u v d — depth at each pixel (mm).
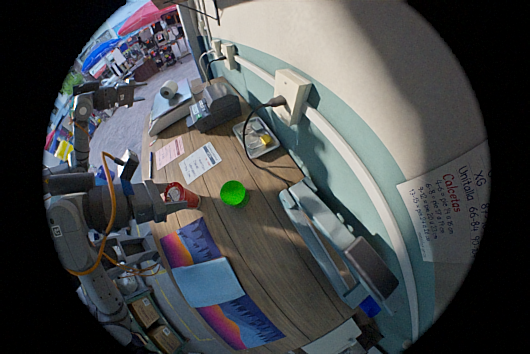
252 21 157
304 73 176
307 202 246
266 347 168
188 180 377
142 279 776
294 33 124
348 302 186
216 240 317
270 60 223
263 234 329
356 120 146
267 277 283
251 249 312
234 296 250
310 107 209
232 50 307
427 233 74
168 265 272
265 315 231
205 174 387
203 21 321
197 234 319
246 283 274
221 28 271
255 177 387
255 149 419
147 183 198
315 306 240
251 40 216
